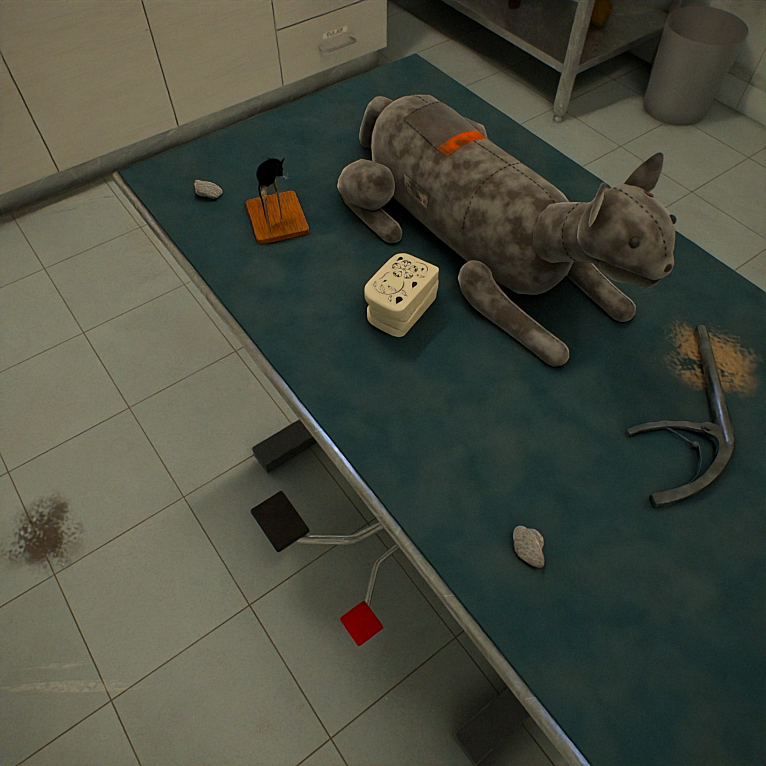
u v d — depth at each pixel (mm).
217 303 828
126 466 1495
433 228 853
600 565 626
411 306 749
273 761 1154
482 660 1252
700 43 2019
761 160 2151
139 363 1666
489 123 1046
